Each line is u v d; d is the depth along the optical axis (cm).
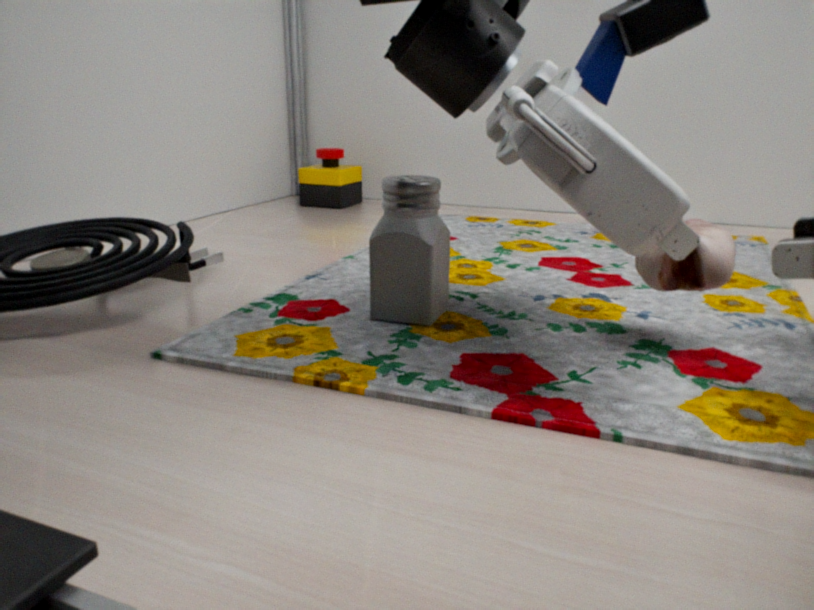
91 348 40.9
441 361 38.2
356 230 77.1
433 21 32.1
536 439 30.4
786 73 75.6
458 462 28.5
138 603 20.5
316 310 47.1
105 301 50.1
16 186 60.2
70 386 35.6
